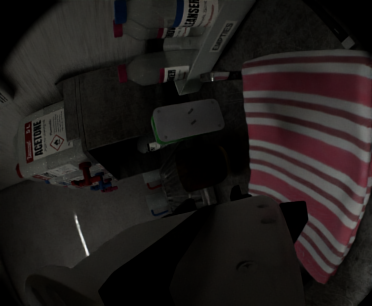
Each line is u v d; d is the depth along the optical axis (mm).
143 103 426
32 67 294
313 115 147
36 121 405
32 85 352
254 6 160
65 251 1102
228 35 215
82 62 379
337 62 94
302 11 110
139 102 424
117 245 80
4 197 1002
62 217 1134
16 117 429
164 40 366
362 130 93
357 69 78
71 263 1100
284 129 190
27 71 294
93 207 1204
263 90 196
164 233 78
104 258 65
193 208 188
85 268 59
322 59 107
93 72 404
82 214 1177
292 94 163
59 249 1091
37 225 1067
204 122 323
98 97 401
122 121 409
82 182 476
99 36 319
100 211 1213
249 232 58
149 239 75
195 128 318
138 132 414
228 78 224
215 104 330
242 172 323
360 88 82
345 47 90
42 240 1062
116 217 1235
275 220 64
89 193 1209
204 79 233
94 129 391
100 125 395
